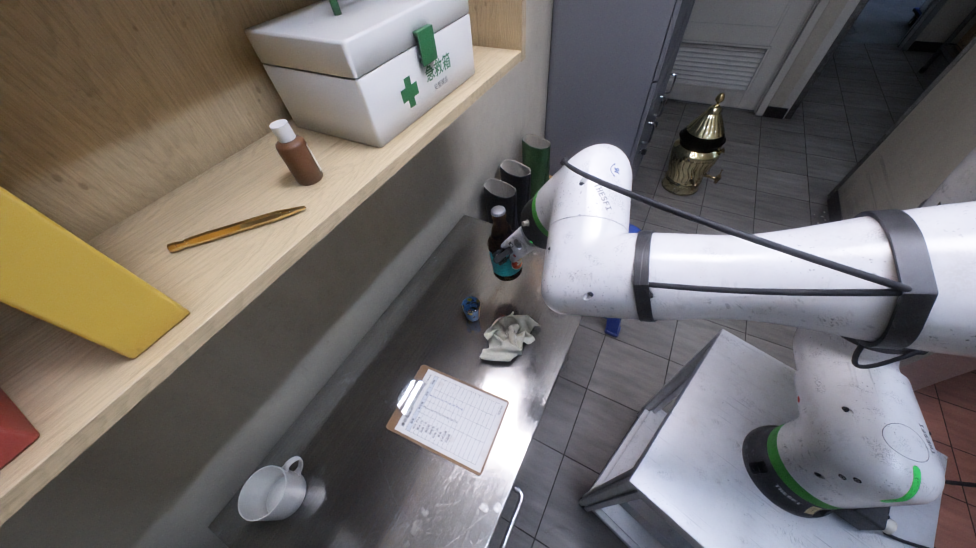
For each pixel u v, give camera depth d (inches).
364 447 27.53
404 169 31.29
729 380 29.59
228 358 22.02
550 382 29.81
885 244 9.90
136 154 14.68
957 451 48.68
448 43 19.03
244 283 12.04
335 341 30.74
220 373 21.87
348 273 29.29
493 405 28.78
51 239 8.02
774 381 29.26
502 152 49.45
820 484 20.13
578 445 52.68
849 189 75.68
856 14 84.96
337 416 29.27
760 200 84.51
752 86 106.82
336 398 30.29
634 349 62.01
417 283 38.00
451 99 20.26
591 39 48.51
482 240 41.57
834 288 10.45
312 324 27.55
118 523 19.39
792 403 28.04
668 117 112.94
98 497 18.05
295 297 25.14
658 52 45.89
